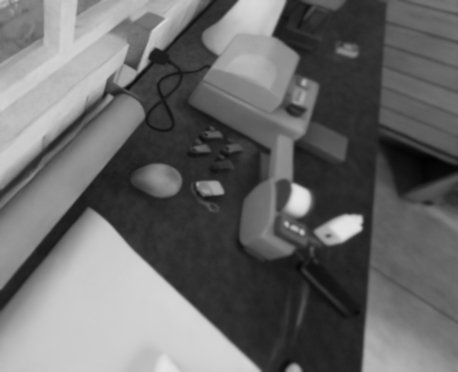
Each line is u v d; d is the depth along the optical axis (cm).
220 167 55.9
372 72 78.0
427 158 150.4
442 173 137.6
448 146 119.1
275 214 41.5
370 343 100.4
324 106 68.9
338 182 54.6
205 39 86.7
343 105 69.1
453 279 114.2
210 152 59.5
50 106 43.7
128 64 58.5
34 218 38.5
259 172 53.3
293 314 40.2
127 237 47.6
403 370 95.5
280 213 41.6
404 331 102.8
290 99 58.3
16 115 42.2
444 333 102.3
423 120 120.3
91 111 63.7
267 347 37.7
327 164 57.5
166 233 48.0
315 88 60.8
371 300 109.3
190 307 40.8
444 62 107.2
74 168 43.7
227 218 49.8
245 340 38.2
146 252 45.9
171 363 34.6
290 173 46.9
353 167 57.0
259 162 55.2
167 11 64.8
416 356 98.0
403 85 119.0
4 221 38.0
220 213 50.4
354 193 53.1
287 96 58.9
